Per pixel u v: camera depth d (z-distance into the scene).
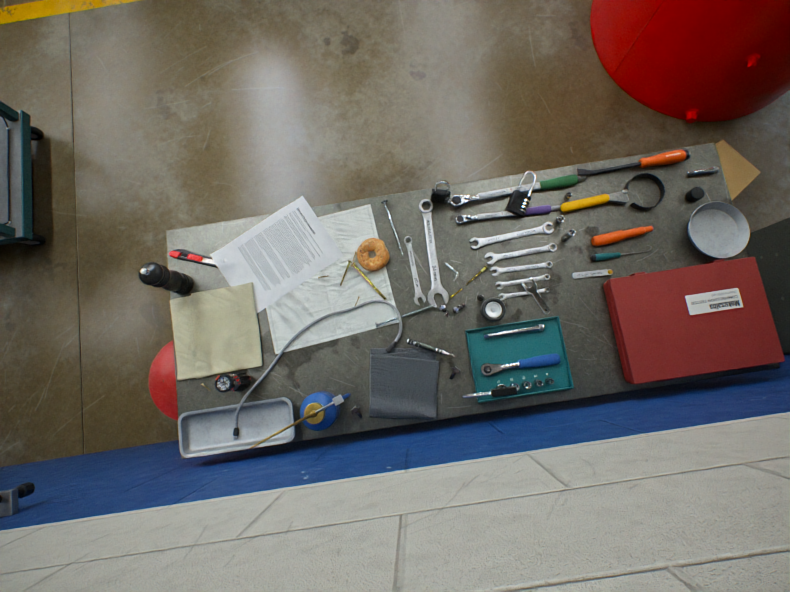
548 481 0.566
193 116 2.198
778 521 0.367
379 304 1.159
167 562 0.488
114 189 2.152
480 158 2.101
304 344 1.150
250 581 0.408
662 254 1.150
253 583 0.403
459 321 1.144
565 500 0.490
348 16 2.252
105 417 1.977
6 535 0.720
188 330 1.166
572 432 0.839
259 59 2.233
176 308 1.179
